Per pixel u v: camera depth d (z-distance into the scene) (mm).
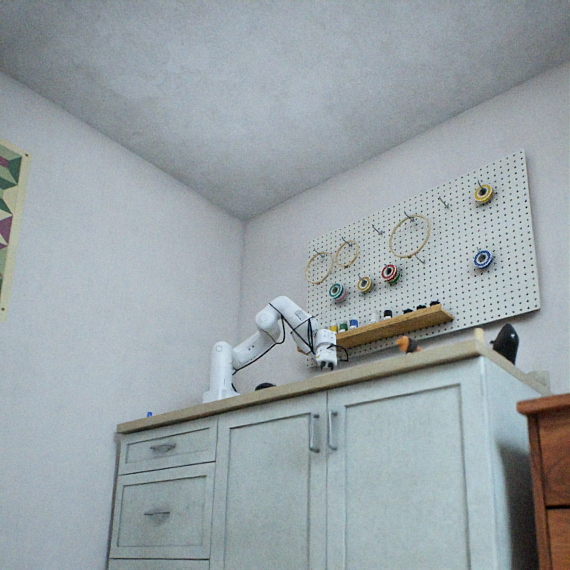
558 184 1927
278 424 1659
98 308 2218
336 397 1535
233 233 2900
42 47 1963
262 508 1628
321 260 2506
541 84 2049
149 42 1942
